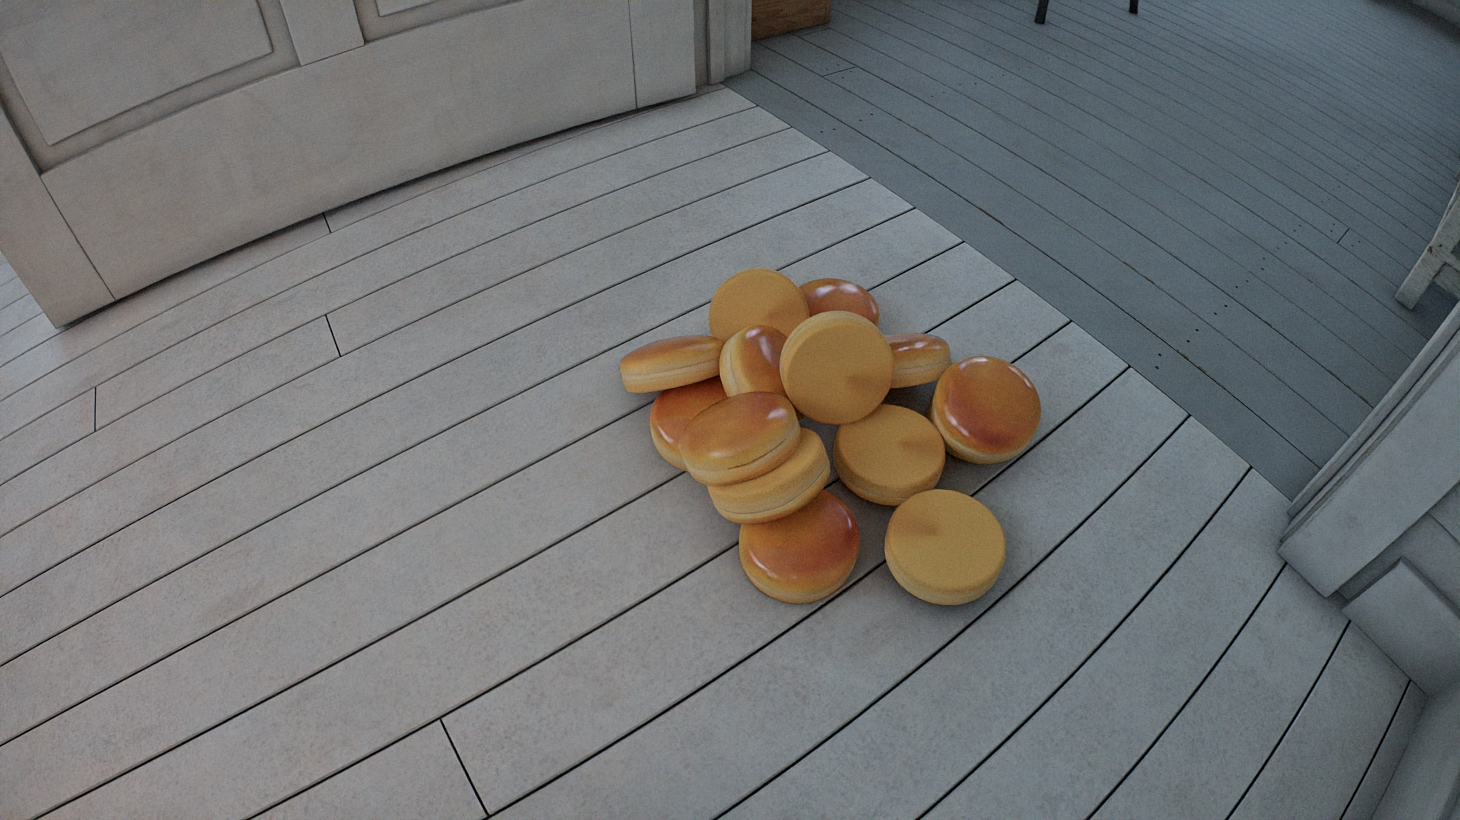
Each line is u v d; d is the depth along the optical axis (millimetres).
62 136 676
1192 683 517
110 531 610
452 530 629
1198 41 1522
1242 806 442
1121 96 1244
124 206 777
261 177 871
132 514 626
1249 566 586
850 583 597
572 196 978
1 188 655
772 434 562
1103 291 847
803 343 616
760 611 580
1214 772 464
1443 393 401
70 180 710
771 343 674
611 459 682
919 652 553
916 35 1391
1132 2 1590
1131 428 702
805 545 575
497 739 505
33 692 485
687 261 878
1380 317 829
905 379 660
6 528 602
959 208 959
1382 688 488
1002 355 772
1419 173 1160
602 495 656
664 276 859
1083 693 520
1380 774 437
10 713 468
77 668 508
